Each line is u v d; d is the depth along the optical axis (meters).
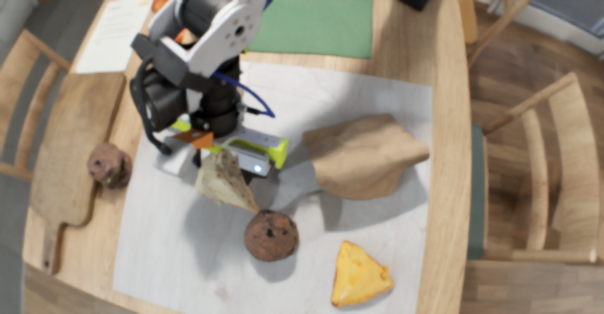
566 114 0.500
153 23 0.241
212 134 0.353
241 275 0.442
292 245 0.426
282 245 0.392
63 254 0.448
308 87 0.511
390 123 0.445
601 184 0.894
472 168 0.766
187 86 0.249
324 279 0.439
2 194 1.232
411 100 0.503
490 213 1.184
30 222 0.461
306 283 0.438
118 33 0.555
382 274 0.411
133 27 0.556
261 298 0.433
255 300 0.433
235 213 0.464
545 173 0.572
